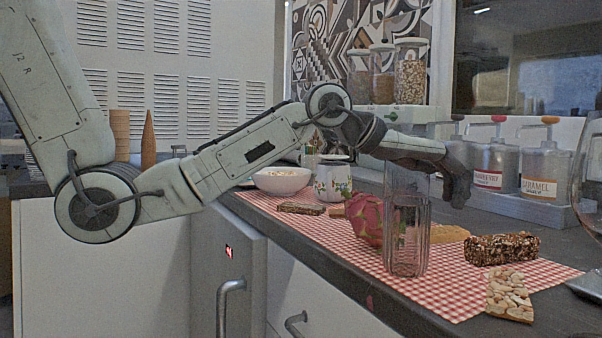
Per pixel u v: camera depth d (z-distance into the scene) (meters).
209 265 1.112
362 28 1.748
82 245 1.163
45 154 0.495
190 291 1.338
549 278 0.537
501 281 0.492
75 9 1.277
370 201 0.625
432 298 0.467
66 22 1.266
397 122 1.231
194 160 0.546
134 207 0.517
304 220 0.796
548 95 7.598
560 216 0.783
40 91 0.489
